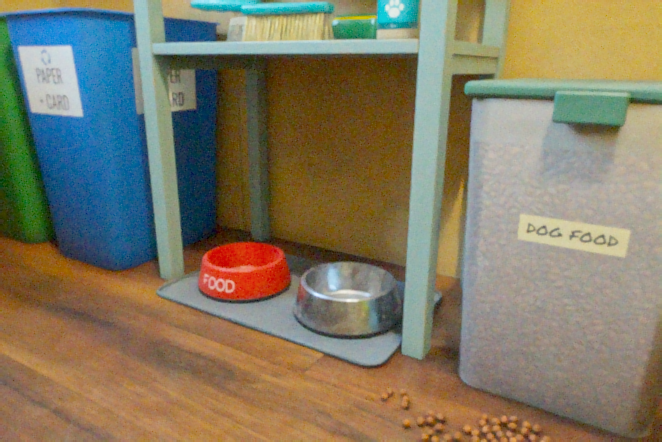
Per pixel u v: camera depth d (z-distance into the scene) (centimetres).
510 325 65.7
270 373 73.9
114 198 104.0
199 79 117.6
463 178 102.3
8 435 61.1
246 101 120.3
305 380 72.4
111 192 103.4
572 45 86.5
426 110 67.2
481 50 78.7
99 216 105.4
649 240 54.6
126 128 102.7
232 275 94.0
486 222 63.5
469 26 94.4
